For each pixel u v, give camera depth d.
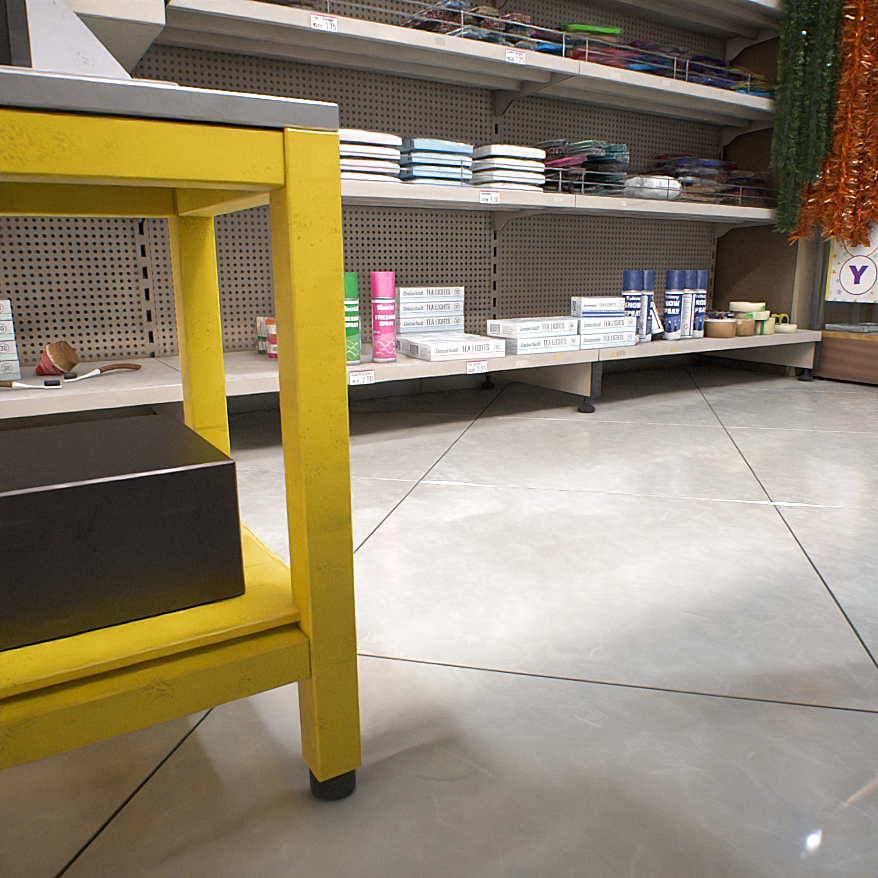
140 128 0.374
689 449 1.539
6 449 0.529
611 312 1.893
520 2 2.137
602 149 1.952
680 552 0.988
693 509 1.161
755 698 0.652
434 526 1.092
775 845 0.482
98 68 0.453
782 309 2.521
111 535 0.464
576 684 0.677
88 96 0.357
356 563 0.957
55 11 0.434
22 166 0.350
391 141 1.630
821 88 2.127
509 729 0.612
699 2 2.094
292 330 0.443
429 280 2.089
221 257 1.838
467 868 0.468
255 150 0.408
